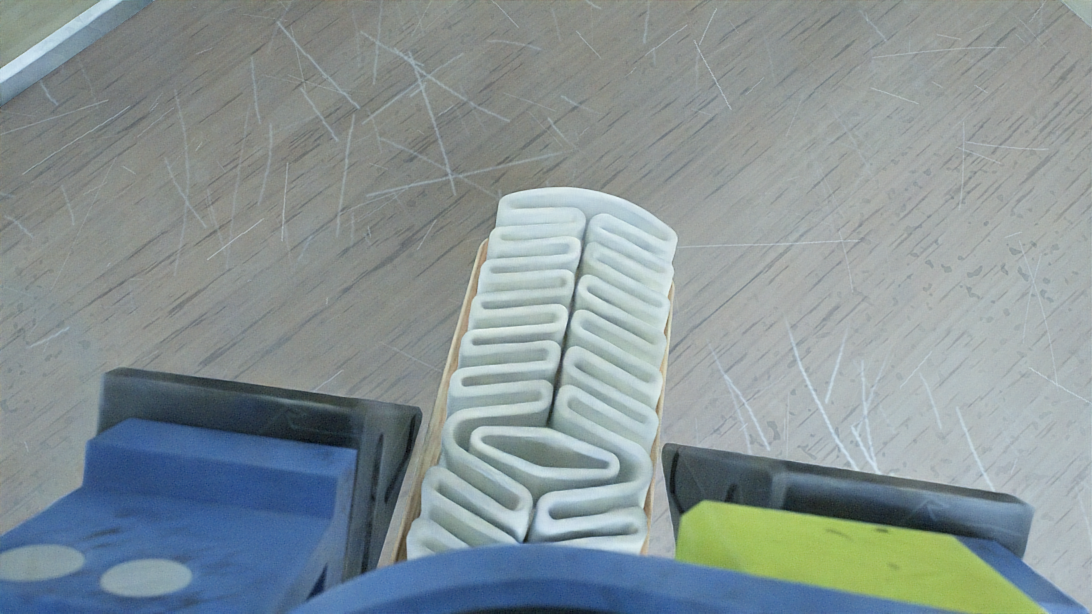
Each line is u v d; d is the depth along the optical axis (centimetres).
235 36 25.9
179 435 7.9
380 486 10.2
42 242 24.4
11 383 23.5
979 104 25.1
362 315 23.8
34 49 25.0
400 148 25.0
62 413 23.3
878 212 24.3
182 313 23.9
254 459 7.6
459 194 24.6
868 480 8.4
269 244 24.3
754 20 25.8
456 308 23.8
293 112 25.3
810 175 24.6
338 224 24.4
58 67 25.8
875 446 22.7
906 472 22.6
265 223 24.5
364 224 24.4
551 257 14.8
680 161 24.8
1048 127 24.9
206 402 8.2
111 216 24.6
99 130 25.2
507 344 13.7
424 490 12.1
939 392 23.1
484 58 25.6
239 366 23.5
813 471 8.4
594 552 5.0
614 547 12.0
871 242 24.1
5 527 22.6
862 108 25.1
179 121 25.3
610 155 24.8
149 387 8.2
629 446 12.9
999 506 8.3
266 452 7.8
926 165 24.6
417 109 25.3
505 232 15.0
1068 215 24.2
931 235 24.1
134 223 24.5
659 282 14.8
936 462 22.6
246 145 25.1
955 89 25.2
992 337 23.4
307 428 8.2
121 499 7.3
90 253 24.3
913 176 24.6
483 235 24.3
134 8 26.0
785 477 8.3
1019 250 24.0
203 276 24.1
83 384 23.4
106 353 23.6
